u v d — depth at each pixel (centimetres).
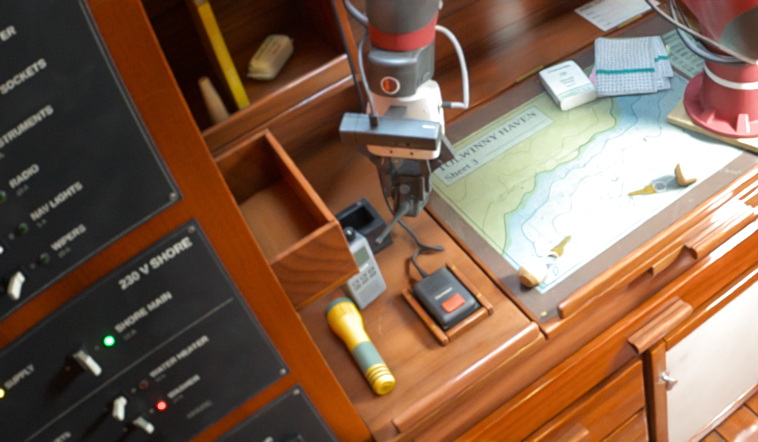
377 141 97.2
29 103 50.8
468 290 121.0
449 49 156.5
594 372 134.6
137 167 61.4
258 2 121.8
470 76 157.9
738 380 185.5
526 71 158.4
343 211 126.7
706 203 129.7
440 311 116.3
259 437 89.5
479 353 114.8
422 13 93.0
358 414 108.1
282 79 117.7
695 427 183.5
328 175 140.1
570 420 138.2
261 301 79.9
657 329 136.3
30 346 60.5
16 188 53.1
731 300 156.7
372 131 96.1
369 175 139.8
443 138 107.2
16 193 53.3
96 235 61.3
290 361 87.4
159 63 58.5
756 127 141.8
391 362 113.8
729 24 106.2
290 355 87.0
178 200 66.3
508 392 123.5
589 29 167.5
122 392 71.2
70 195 57.5
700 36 108.0
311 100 114.3
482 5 156.1
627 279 124.3
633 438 161.2
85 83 53.9
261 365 84.1
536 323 118.4
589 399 139.4
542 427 135.7
